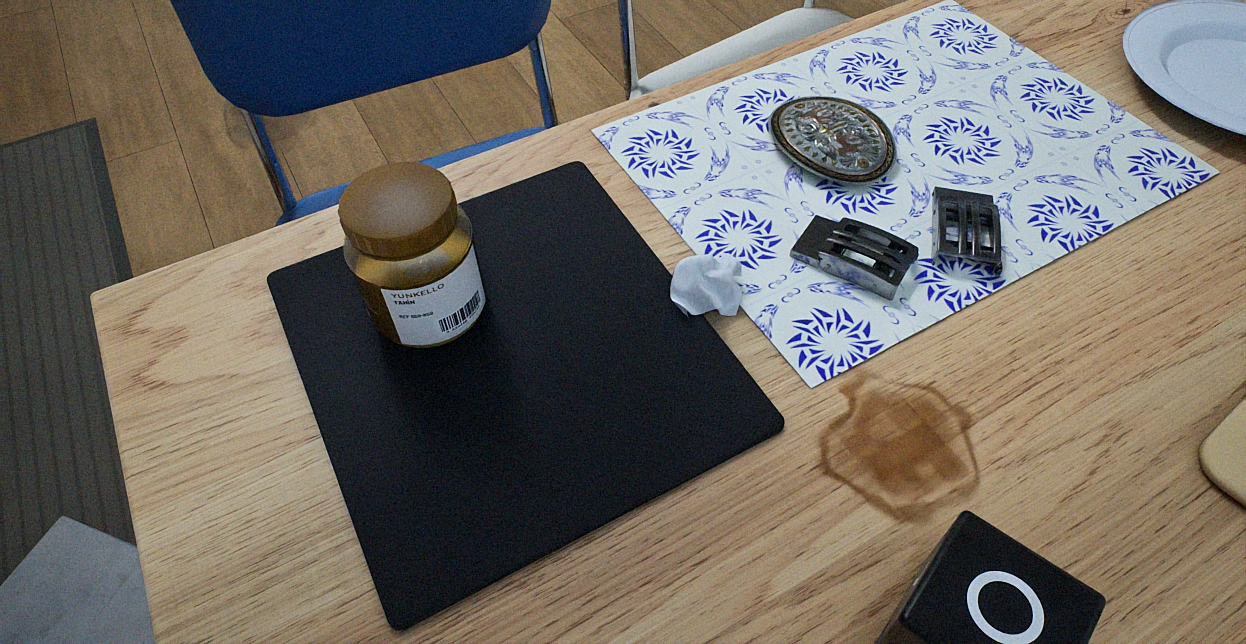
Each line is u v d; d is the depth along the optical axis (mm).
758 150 602
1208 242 542
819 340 490
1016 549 342
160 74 1922
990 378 473
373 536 410
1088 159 593
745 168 589
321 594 395
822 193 572
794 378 474
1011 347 488
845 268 512
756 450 444
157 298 516
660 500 426
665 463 435
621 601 392
